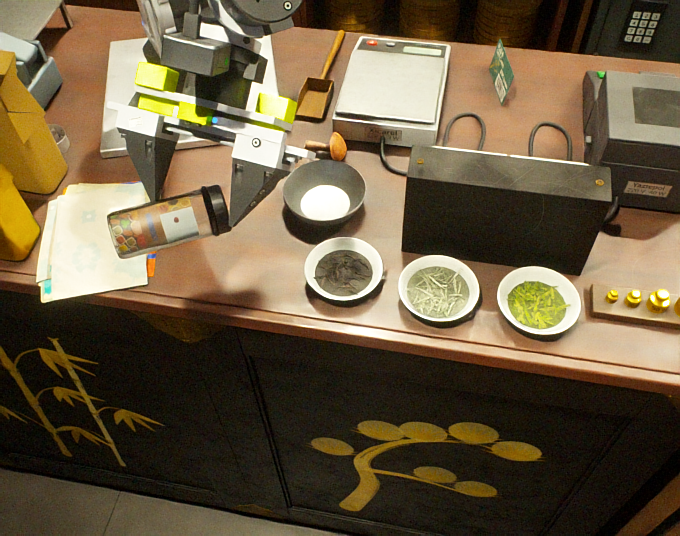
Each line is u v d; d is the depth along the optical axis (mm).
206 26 581
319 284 785
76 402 1121
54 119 983
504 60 967
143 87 611
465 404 859
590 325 758
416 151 743
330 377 872
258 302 786
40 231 858
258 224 856
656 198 832
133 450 1266
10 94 777
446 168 727
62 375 1040
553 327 746
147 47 932
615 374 722
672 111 796
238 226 855
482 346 745
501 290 765
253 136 579
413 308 760
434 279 782
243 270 814
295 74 1031
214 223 620
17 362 1033
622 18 2075
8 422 1276
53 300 795
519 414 853
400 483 1133
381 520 1318
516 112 969
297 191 874
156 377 977
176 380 955
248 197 598
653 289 784
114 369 983
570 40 2231
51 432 1274
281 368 878
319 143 915
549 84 1004
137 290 801
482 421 889
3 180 765
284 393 937
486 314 769
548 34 2213
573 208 711
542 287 775
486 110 973
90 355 960
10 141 817
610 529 1192
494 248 786
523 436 901
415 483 1120
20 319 910
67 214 857
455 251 804
